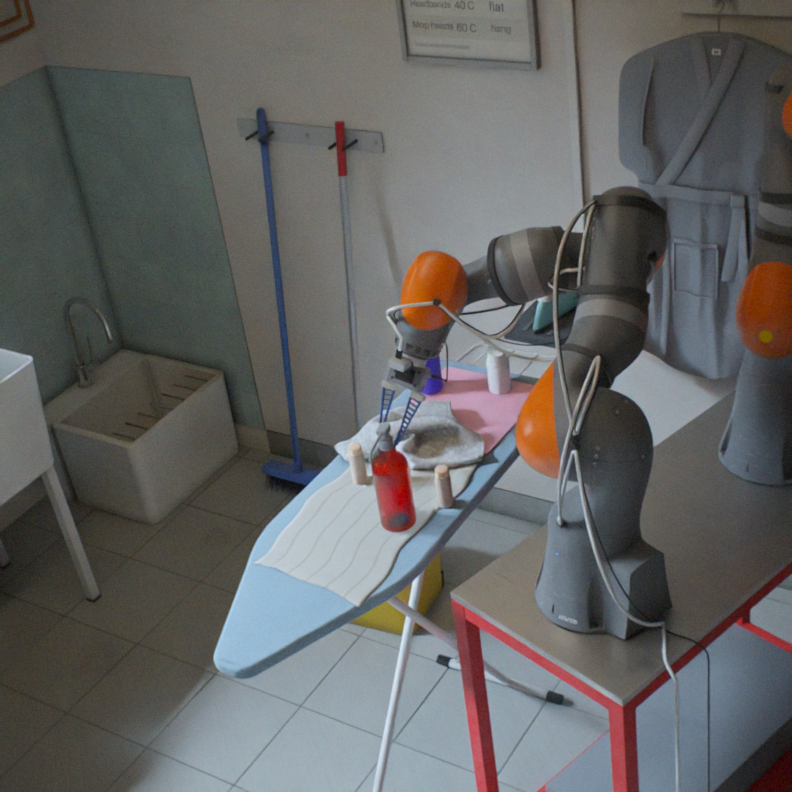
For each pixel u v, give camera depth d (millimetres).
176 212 4254
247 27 3711
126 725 3589
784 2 2851
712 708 3026
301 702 3575
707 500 2707
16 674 3825
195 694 3657
